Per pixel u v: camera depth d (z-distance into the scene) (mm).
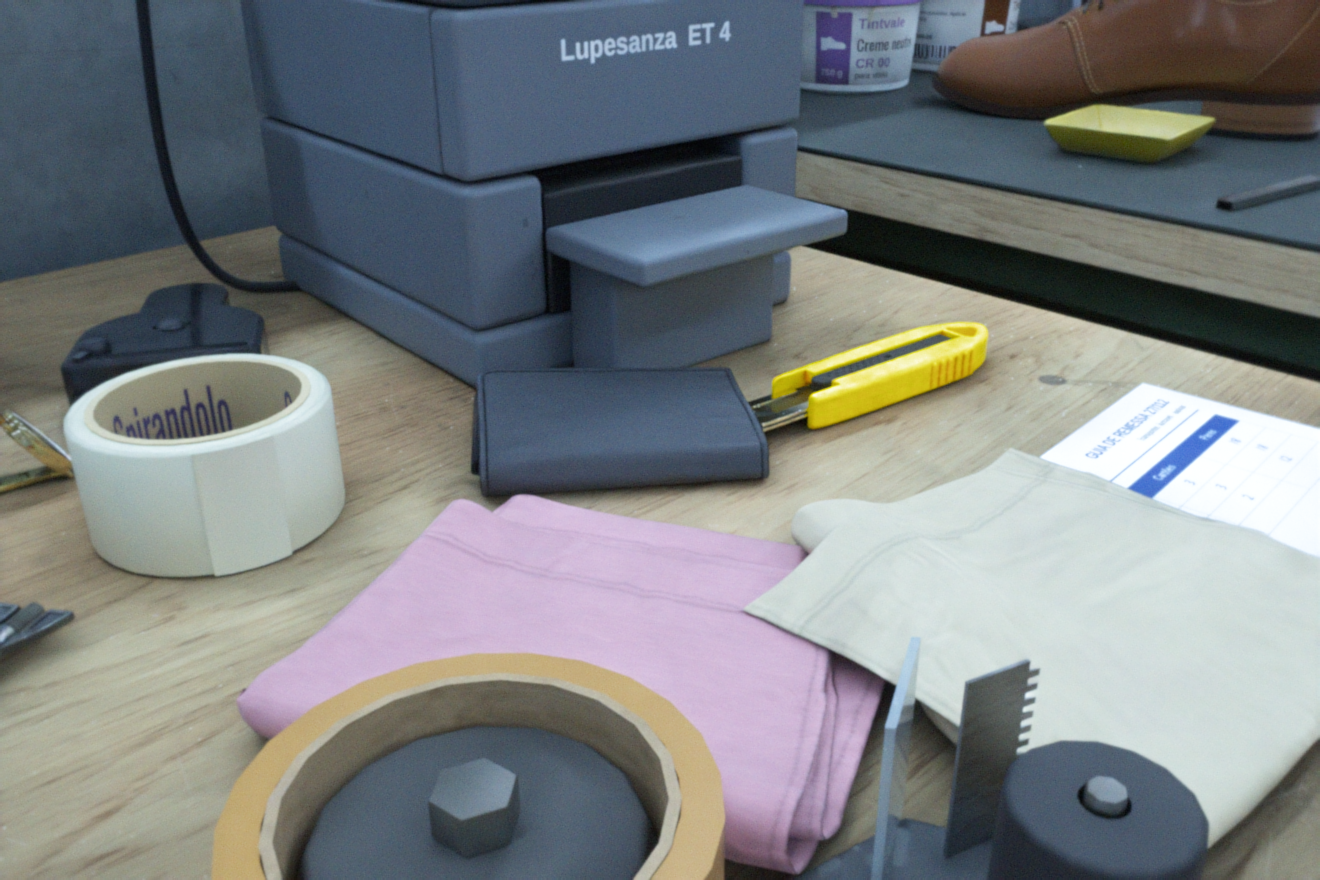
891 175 786
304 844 246
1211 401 529
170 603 391
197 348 512
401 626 360
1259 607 367
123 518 396
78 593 397
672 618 364
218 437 393
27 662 362
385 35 516
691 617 364
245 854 221
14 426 452
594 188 543
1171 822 222
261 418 463
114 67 752
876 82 1013
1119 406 524
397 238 561
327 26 556
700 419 474
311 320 635
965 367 548
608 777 251
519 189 517
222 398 460
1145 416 515
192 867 287
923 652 330
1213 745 306
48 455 458
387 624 359
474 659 275
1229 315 685
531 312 543
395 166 546
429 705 266
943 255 815
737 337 584
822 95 1014
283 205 658
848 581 362
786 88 598
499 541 403
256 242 769
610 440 458
